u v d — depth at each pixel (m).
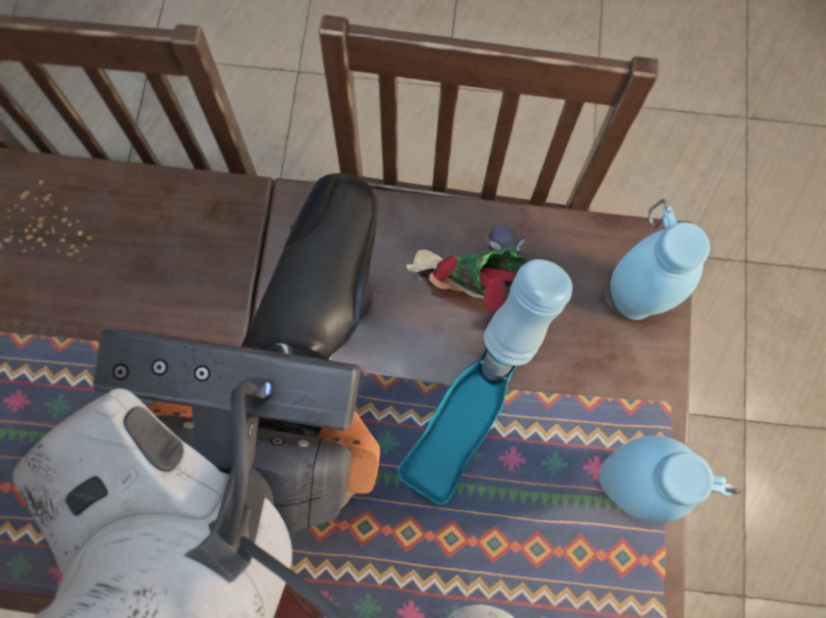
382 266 0.965
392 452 0.907
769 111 1.851
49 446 0.301
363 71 0.917
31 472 0.304
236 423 0.276
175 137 1.823
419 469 0.890
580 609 0.865
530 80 0.887
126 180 0.991
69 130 1.826
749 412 1.672
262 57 1.877
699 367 1.696
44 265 0.962
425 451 0.897
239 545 0.280
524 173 1.807
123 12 1.905
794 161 1.819
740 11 1.917
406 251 0.970
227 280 0.959
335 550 0.879
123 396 0.305
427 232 0.976
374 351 0.938
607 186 1.800
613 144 0.978
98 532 0.293
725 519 1.617
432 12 1.911
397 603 0.864
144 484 0.291
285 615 0.812
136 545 0.273
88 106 1.841
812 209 1.789
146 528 0.281
